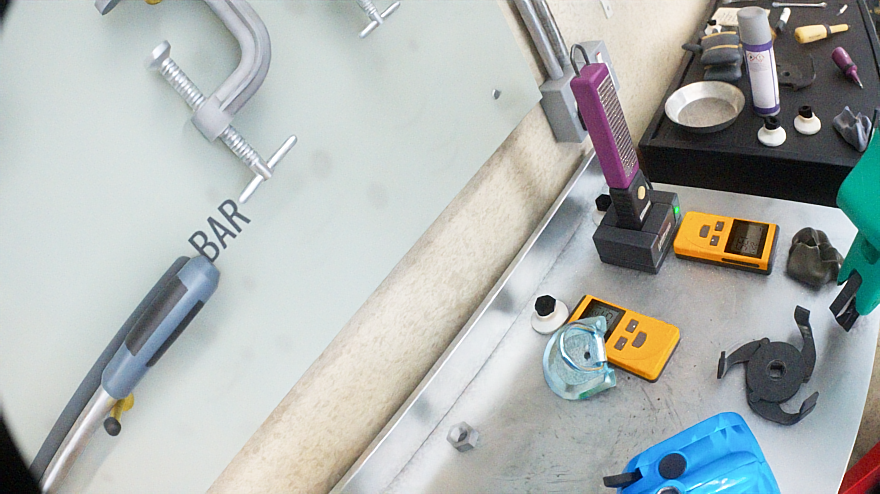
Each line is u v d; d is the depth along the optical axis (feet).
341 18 1.112
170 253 0.898
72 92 0.669
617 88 2.080
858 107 1.553
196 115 0.789
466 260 1.720
